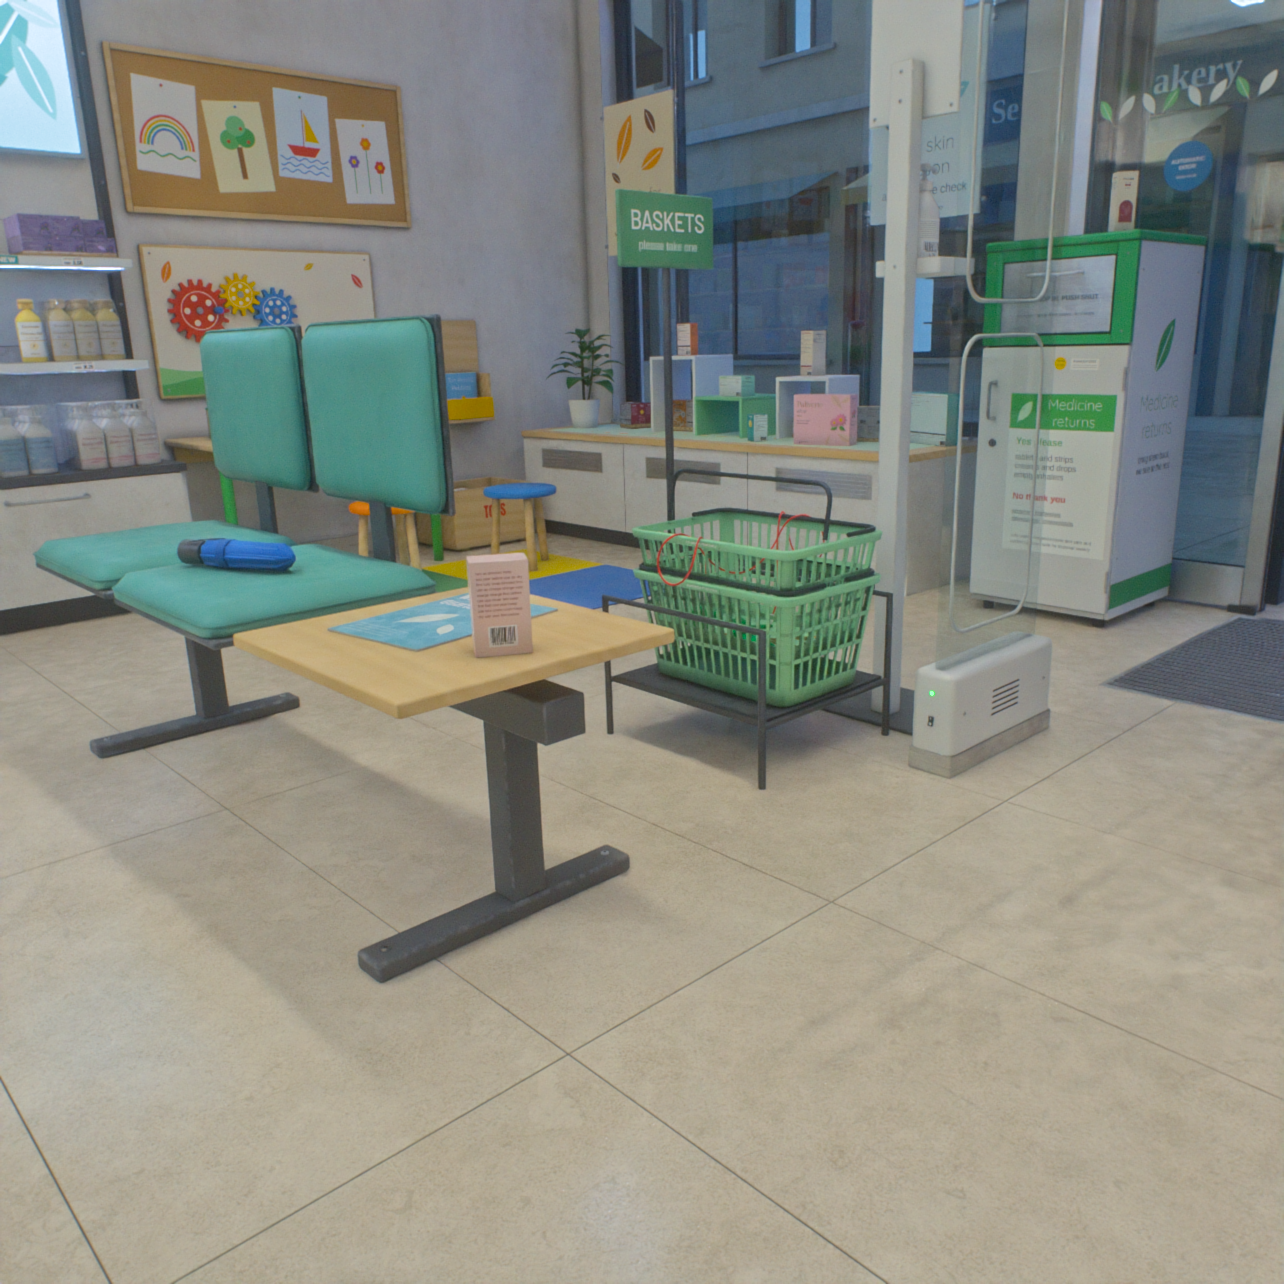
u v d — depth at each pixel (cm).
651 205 210.8
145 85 360.0
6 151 332.8
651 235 212.2
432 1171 109.2
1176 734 220.6
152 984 143.2
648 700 251.1
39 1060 128.4
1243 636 287.5
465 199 450.0
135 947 152.3
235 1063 126.8
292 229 403.2
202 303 382.3
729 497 389.1
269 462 221.7
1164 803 188.8
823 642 206.6
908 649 285.8
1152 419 293.5
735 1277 95.9
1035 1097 117.3
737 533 389.8
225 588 170.6
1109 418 283.6
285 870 173.7
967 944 147.0
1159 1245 97.9
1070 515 296.9
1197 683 250.4
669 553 214.0
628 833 183.3
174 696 264.3
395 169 425.3
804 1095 118.6
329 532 435.4
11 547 321.4
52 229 327.0
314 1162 110.9
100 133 354.6
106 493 336.6
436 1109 118.1
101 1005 138.9
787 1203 103.9
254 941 153.0
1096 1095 117.3
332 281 415.2
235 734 236.6
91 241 334.7
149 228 369.8
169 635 322.2
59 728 243.7
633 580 373.8
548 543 454.0
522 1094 120.1
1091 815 185.0
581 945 149.5
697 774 207.4
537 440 465.4
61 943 153.9
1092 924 151.1
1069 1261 96.5
